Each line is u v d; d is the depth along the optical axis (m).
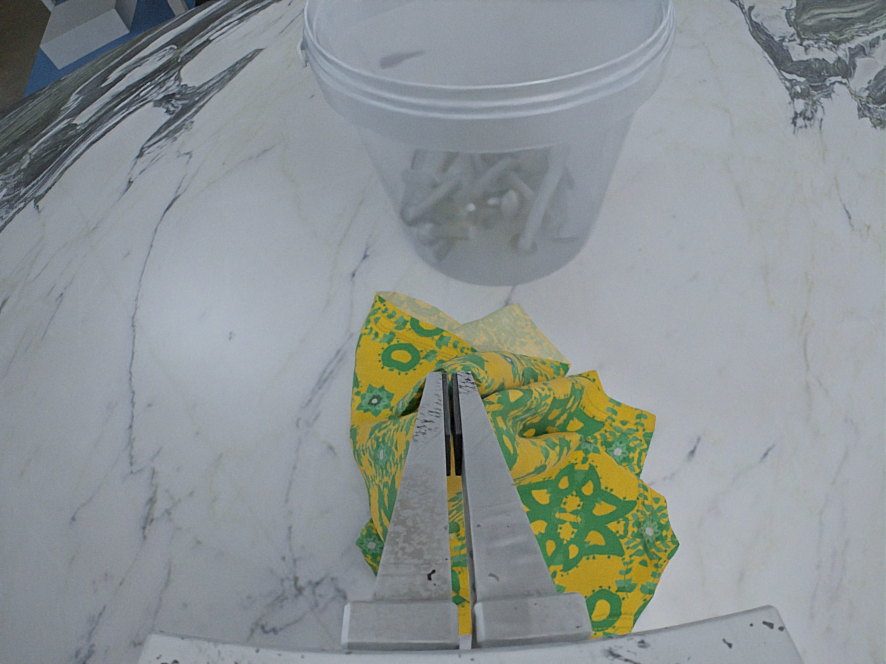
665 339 0.348
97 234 0.458
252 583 0.309
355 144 0.458
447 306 0.378
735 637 0.076
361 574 0.307
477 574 0.109
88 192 0.489
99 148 0.520
